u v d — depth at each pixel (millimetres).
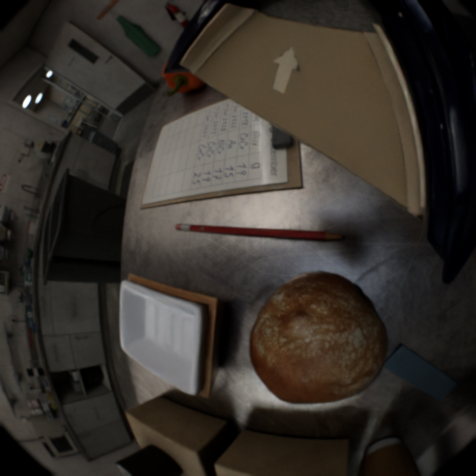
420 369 78
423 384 72
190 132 245
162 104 324
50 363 818
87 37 1024
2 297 766
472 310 69
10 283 820
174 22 1416
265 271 162
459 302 79
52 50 864
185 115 265
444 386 57
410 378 81
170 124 276
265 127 192
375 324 82
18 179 1118
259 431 120
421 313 97
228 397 145
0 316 662
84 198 804
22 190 1186
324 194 155
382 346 76
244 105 51
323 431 97
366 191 139
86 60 1378
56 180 1299
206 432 112
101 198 939
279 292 119
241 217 184
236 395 143
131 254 249
